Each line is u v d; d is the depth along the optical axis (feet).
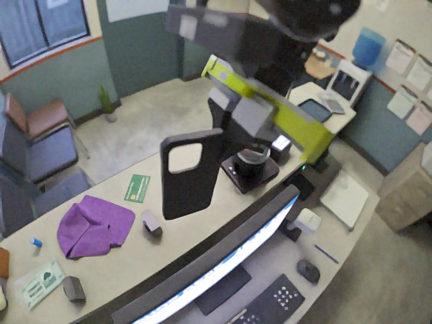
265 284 2.181
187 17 0.420
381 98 5.586
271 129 0.594
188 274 1.103
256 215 1.385
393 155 6.033
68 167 4.139
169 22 0.520
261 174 1.874
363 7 4.429
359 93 5.590
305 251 2.462
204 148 0.704
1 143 2.867
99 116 7.287
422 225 5.367
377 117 6.021
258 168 1.764
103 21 5.320
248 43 0.308
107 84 6.648
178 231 1.529
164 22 6.793
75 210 1.419
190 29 0.419
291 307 1.972
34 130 4.574
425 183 3.848
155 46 7.385
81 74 5.696
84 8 4.461
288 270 2.298
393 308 3.647
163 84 8.906
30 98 4.854
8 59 3.703
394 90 5.059
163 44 7.546
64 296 1.076
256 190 1.822
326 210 2.870
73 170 5.675
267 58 0.348
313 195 3.022
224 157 0.762
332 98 2.910
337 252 2.457
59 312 0.989
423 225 5.366
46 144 4.314
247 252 1.769
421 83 4.133
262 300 2.005
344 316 3.717
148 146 6.549
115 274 1.261
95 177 5.623
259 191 1.818
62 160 4.075
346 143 7.613
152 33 6.879
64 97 5.773
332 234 2.627
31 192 4.094
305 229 2.202
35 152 4.119
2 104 3.801
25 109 4.923
